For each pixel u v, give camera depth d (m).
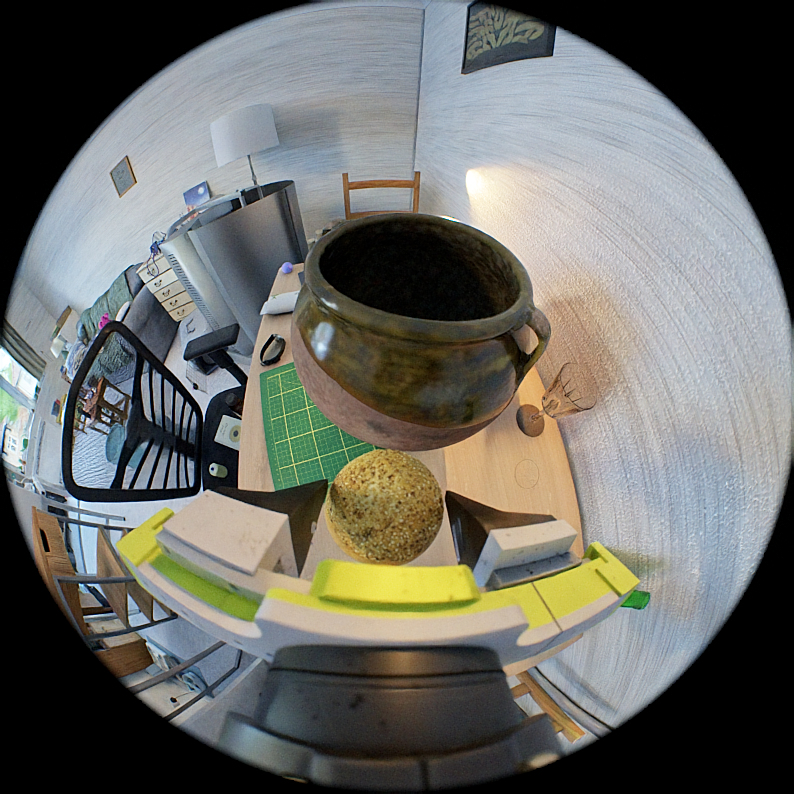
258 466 0.368
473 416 0.190
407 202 1.380
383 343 0.152
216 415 0.689
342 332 0.161
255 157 0.768
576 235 0.277
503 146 0.330
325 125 0.708
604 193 0.168
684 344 0.129
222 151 0.472
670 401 0.163
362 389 0.173
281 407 0.419
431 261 0.327
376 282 0.363
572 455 0.396
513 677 0.352
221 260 0.613
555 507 0.345
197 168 0.615
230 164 0.730
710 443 0.086
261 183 0.974
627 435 0.251
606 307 0.267
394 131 0.826
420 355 0.155
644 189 0.092
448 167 0.670
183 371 1.302
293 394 0.433
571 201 0.248
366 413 0.185
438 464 0.386
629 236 0.167
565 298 0.365
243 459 0.371
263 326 0.518
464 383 0.168
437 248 0.290
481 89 0.223
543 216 0.340
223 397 0.728
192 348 0.563
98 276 0.684
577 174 0.196
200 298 0.779
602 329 0.288
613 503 0.264
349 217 0.963
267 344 0.472
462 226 0.221
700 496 0.086
